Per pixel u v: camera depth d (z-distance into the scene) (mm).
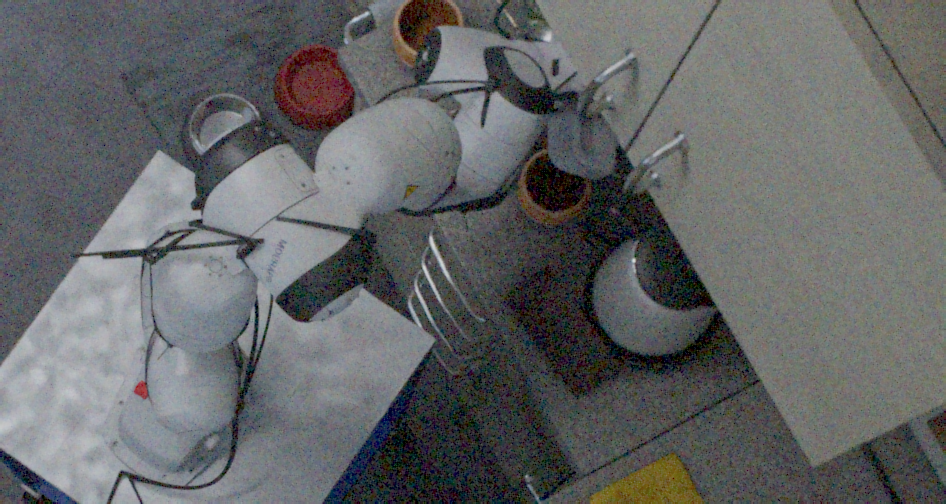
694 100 1761
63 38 3518
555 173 2535
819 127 1539
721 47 1642
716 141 1761
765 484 2490
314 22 3517
